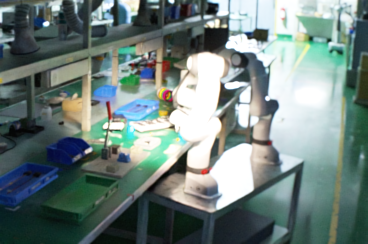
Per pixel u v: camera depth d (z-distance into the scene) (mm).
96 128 3552
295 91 8655
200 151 2865
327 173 5011
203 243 2749
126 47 13349
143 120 3741
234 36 8767
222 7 17412
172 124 3554
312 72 10469
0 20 14224
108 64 10929
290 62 11627
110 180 2559
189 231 3927
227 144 5915
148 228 3987
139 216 3041
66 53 3150
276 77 9828
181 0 6345
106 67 10589
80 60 3294
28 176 2707
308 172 5048
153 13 5299
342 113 7277
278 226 3617
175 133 3444
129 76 4974
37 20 9920
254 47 6307
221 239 3247
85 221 2239
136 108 4031
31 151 3108
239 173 3199
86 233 2136
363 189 4594
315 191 4590
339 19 12995
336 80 9709
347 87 9093
